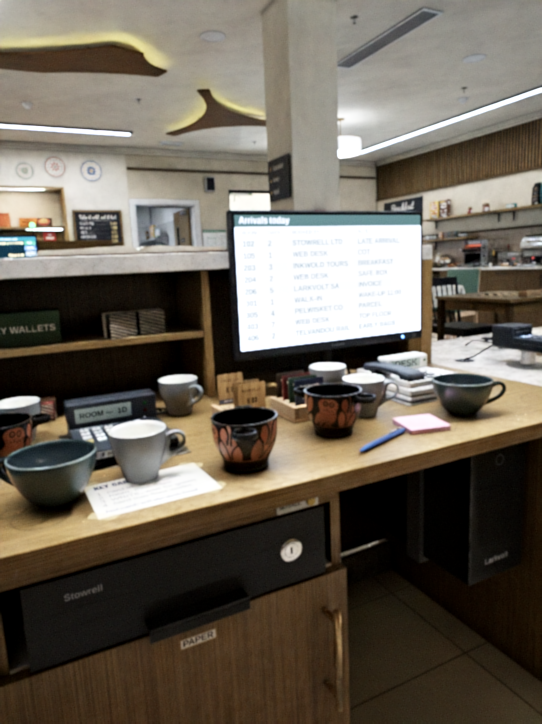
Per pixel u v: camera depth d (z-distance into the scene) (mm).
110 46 4217
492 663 1401
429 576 1670
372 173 10141
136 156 8173
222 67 4992
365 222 1283
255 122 6610
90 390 1342
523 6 4029
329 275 1257
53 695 651
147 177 8288
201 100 5949
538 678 1338
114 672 683
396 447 871
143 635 699
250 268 1164
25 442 830
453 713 1253
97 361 1340
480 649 1453
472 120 7352
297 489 748
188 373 1389
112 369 1359
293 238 1201
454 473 1242
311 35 3726
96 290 1316
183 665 726
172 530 671
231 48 4566
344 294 1283
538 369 1403
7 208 7477
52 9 3758
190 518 680
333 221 1242
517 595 1368
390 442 896
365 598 1694
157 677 711
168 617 693
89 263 1093
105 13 3850
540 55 5044
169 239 10636
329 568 833
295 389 976
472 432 929
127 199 8199
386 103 6374
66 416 957
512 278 6941
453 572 1283
